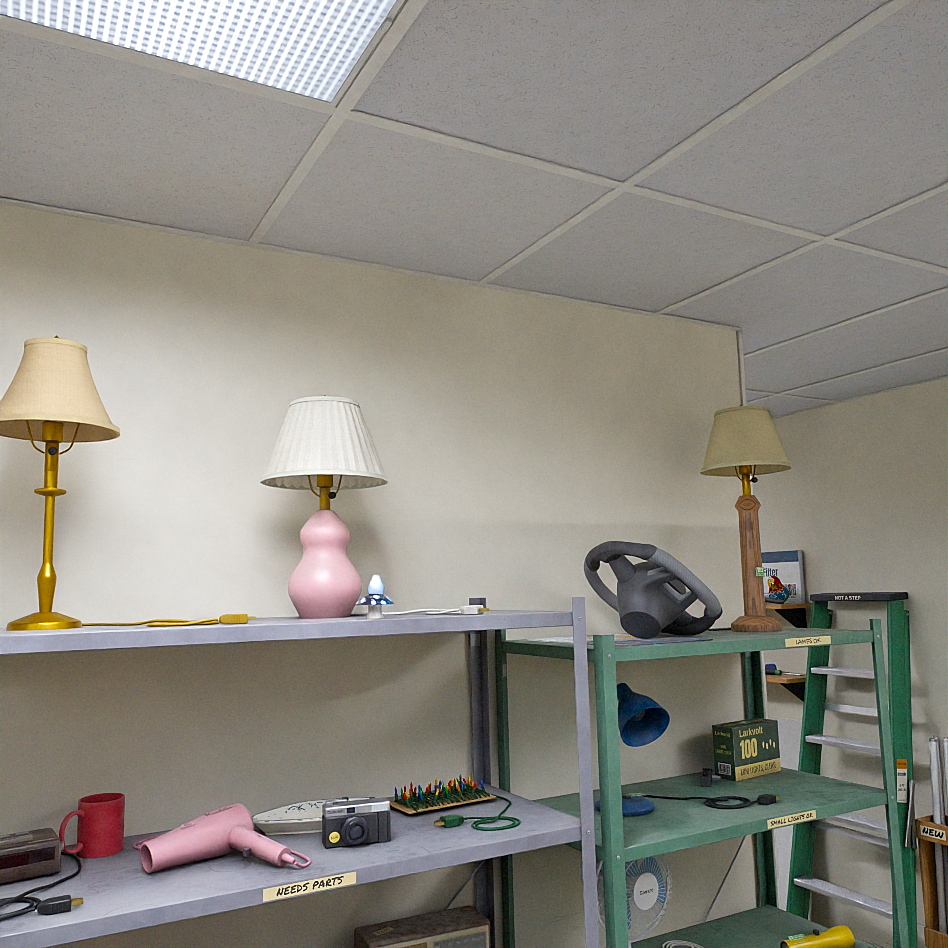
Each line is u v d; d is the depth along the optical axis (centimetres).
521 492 223.7
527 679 217.3
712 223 191.0
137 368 180.7
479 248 201.7
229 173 163.0
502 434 223.1
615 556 201.9
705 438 258.3
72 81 133.0
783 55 130.7
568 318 238.6
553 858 214.4
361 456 170.3
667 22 122.5
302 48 125.6
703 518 253.7
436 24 121.7
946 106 146.0
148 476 179.0
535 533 224.2
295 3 116.0
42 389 144.9
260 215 181.3
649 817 193.1
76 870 146.6
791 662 401.8
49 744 164.0
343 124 146.8
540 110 144.2
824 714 384.5
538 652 195.6
